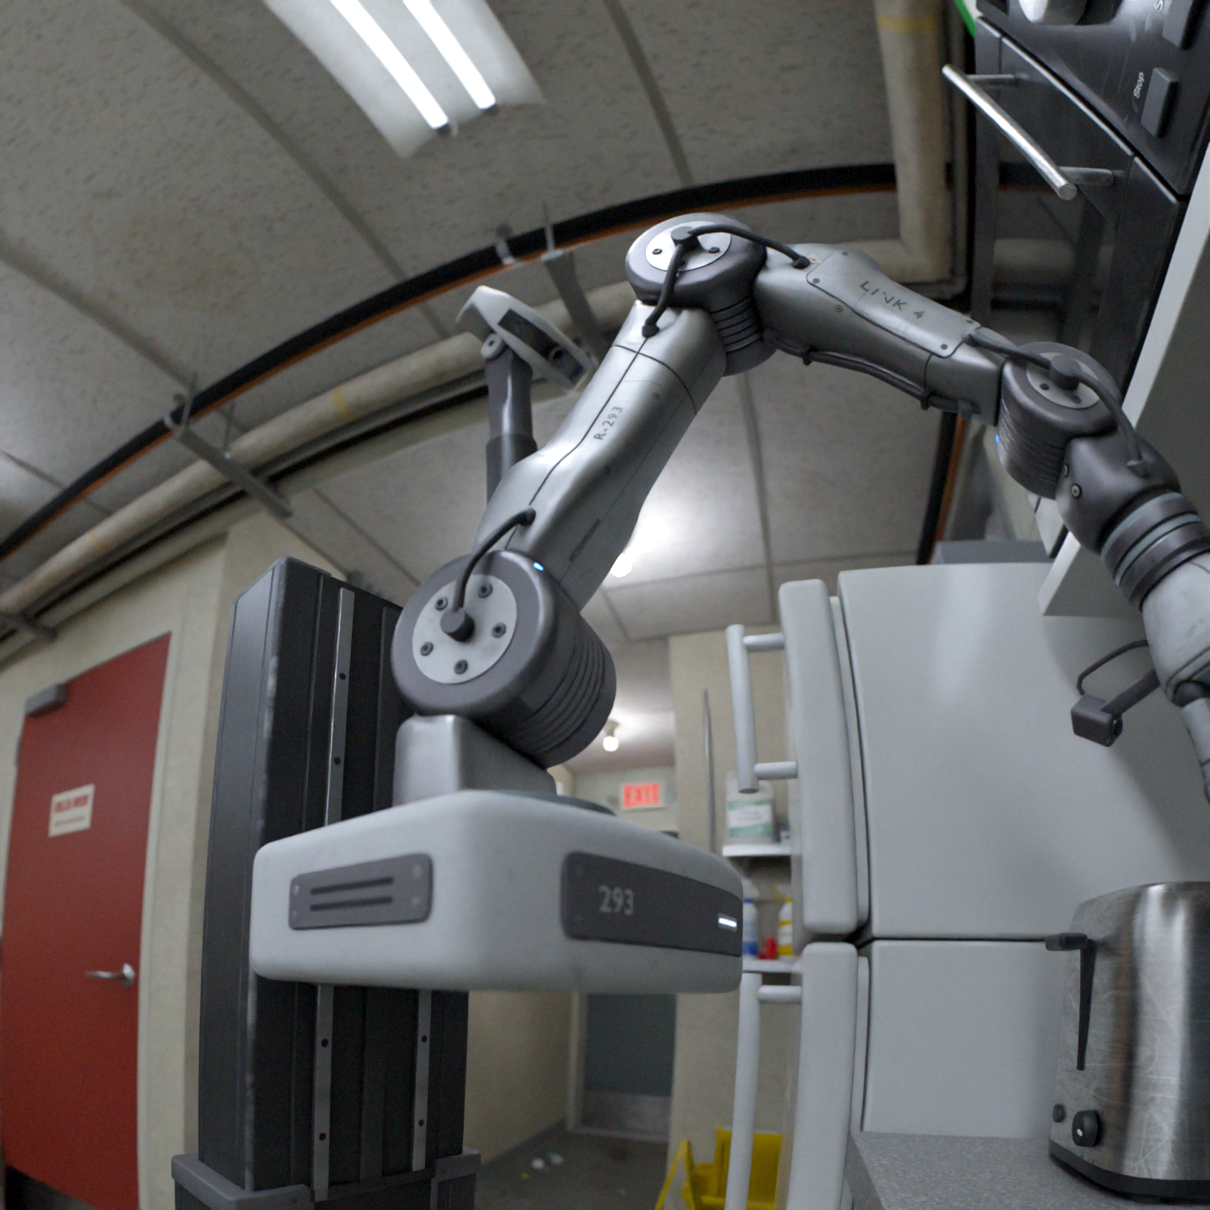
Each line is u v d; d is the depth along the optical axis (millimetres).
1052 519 343
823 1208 529
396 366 1122
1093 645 404
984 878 471
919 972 500
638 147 639
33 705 2161
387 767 451
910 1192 332
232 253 925
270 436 1313
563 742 369
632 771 4345
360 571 2206
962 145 346
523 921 258
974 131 330
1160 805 376
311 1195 408
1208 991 223
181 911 1702
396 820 279
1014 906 456
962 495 1283
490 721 328
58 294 954
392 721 454
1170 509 139
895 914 513
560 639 306
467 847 253
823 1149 535
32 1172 2092
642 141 624
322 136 665
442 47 445
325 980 329
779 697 2282
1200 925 229
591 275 963
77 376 1215
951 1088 478
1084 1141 288
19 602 1956
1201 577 136
